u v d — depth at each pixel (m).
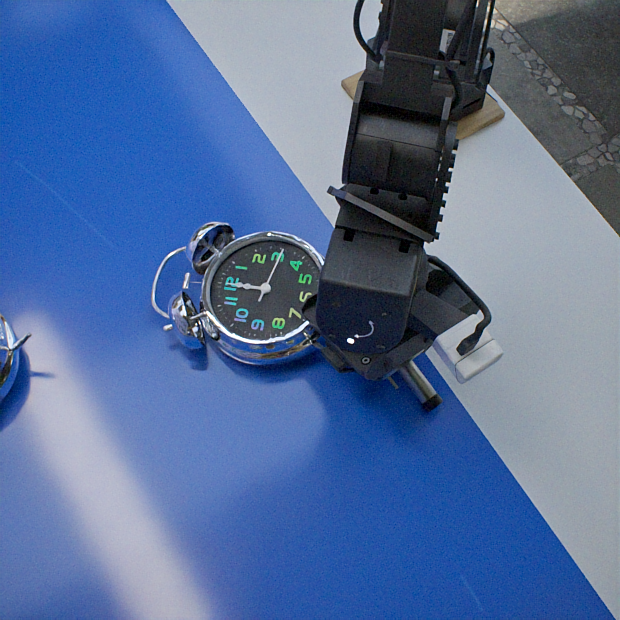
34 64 1.013
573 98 1.970
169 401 0.852
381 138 0.658
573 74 1.994
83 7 1.048
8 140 0.971
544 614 0.771
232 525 0.805
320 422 0.844
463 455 0.831
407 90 0.650
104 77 1.005
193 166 0.956
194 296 0.895
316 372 0.864
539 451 0.835
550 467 0.829
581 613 0.771
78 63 1.013
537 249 0.920
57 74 1.007
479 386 0.861
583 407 0.852
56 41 1.027
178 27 1.034
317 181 0.952
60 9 1.047
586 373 0.866
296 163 0.961
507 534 0.801
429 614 0.773
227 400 0.852
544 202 0.943
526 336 0.882
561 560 0.791
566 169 1.894
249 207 0.936
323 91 0.999
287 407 0.850
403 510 0.810
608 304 0.896
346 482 0.821
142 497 0.814
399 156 0.658
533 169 0.959
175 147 0.966
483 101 0.970
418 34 0.633
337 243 0.688
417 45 0.636
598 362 0.871
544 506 0.814
